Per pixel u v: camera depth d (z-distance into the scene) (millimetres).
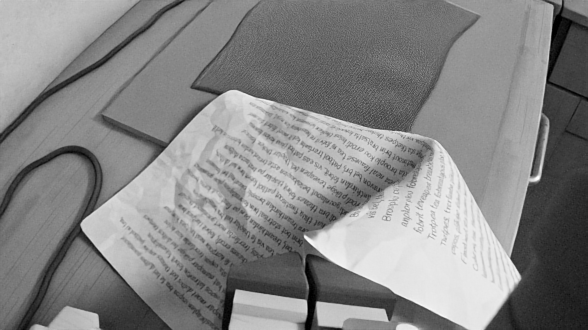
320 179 323
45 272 329
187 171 370
